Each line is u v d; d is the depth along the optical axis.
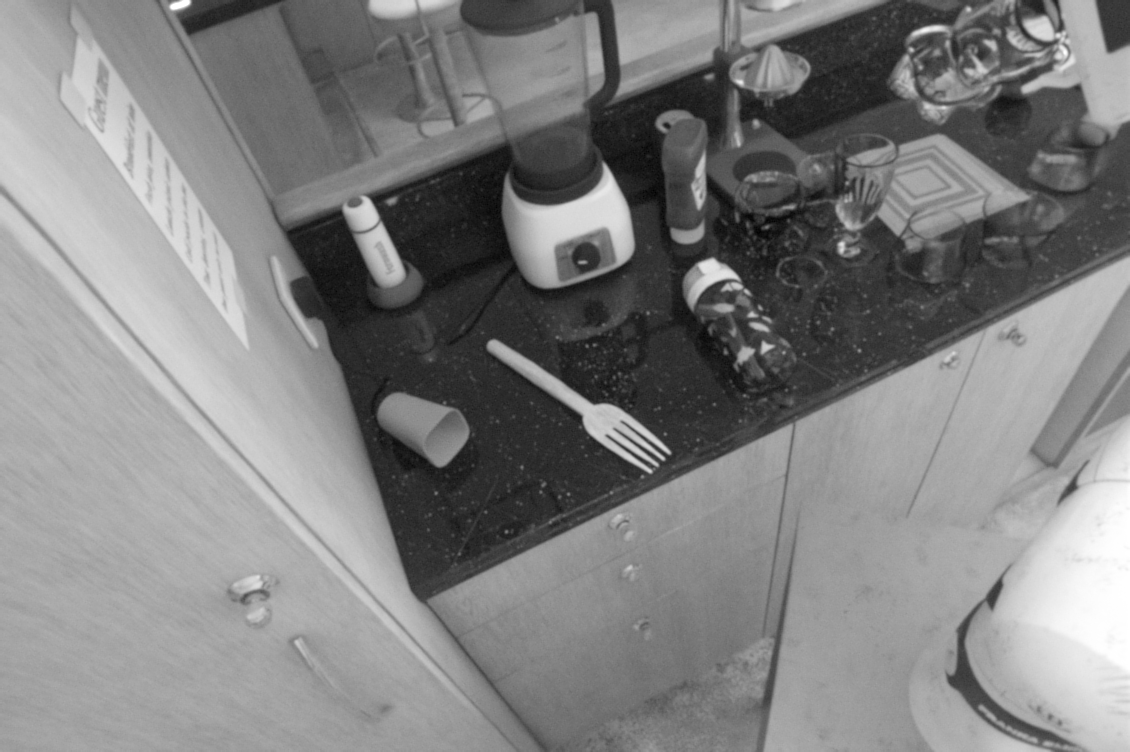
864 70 1.258
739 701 1.470
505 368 0.942
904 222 0.992
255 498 0.434
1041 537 0.407
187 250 0.503
